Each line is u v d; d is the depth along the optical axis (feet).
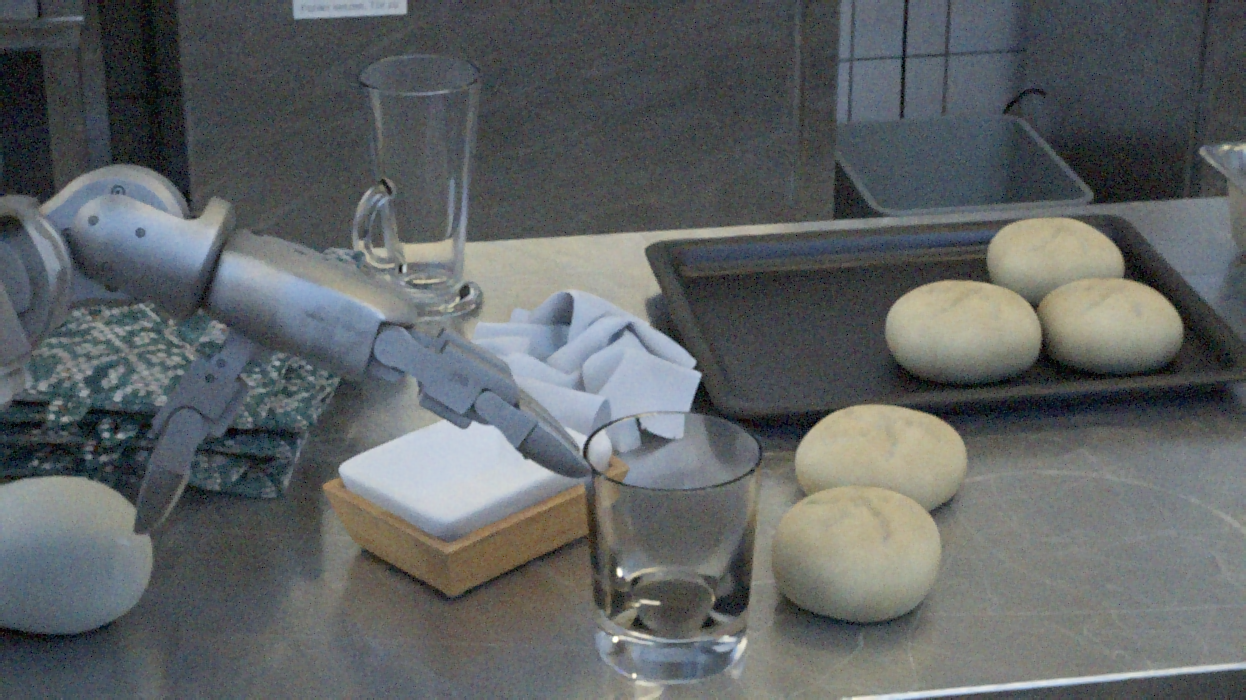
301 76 9.729
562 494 4.204
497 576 4.193
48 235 3.187
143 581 3.979
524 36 9.809
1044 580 4.181
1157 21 10.884
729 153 10.149
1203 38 10.427
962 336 4.791
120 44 12.271
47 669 3.926
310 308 3.350
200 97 9.697
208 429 3.459
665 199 10.185
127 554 3.930
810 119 10.146
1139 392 4.783
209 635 4.020
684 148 10.108
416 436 4.308
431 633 4.025
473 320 5.160
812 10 9.959
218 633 4.025
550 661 3.948
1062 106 12.193
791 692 3.865
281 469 4.508
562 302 4.871
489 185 10.037
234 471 4.418
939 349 4.796
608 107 9.985
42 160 10.501
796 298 5.244
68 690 3.870
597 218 10.170
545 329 4.903
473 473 4.365
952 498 4.447
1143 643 3.997
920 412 4.479
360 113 9.828
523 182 10.055
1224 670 3.936
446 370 3.375
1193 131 10.594
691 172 10.156
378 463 4.251
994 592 4.145
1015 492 4.468
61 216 3.365
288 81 9.728
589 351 4.772
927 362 4.815
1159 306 4.888
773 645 3.992
